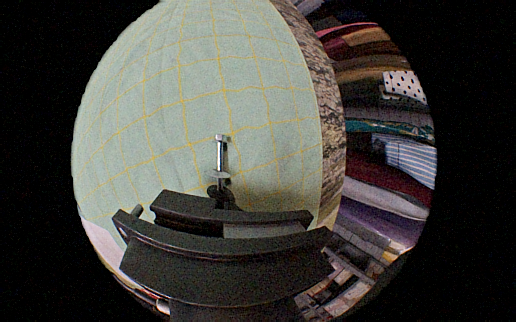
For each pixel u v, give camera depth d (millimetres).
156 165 75
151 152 72
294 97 115
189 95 76
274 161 120
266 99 103
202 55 70
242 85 92
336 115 156
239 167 105
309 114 128
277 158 120
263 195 123
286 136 120
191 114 81
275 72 101
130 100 50
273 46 92
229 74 85
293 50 103
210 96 84
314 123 134
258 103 101
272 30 85
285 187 133
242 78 90
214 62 76
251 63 89
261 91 100
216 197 81
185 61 65
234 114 95
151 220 77
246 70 89
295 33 98
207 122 88
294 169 133
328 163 165
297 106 119
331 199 198
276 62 98
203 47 67
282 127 116
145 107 61
